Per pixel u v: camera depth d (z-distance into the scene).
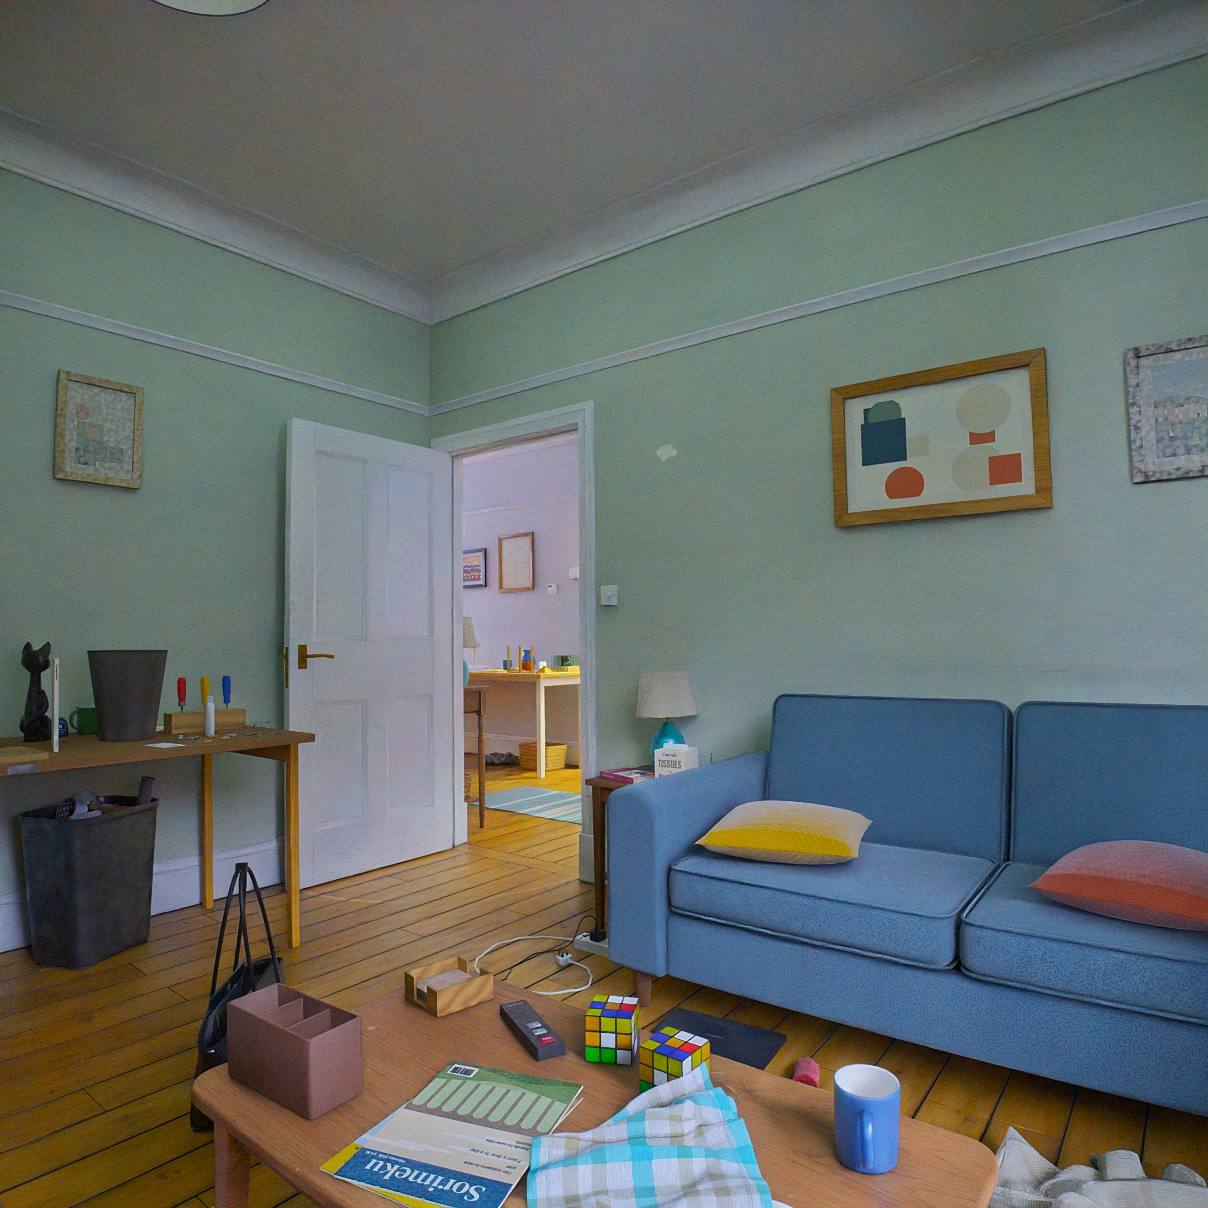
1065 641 2.366
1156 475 2.207
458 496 4.170
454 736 4.076
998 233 2.506
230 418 3.317
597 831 2.867
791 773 2.578
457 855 3.876
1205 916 1.442
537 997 1.393
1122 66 2.269
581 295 3.575
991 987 1.648
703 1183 0.873
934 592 2.608
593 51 2.402
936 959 1.700
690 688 2.996
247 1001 1.151
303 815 3.333
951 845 2.234
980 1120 1.651
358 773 3.579
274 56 2.380
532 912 3.048
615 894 2.215
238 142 2.807
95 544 2.881
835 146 2.806
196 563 3.185
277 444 3.490
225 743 2.481
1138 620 2.250
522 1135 0.977
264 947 2.681
